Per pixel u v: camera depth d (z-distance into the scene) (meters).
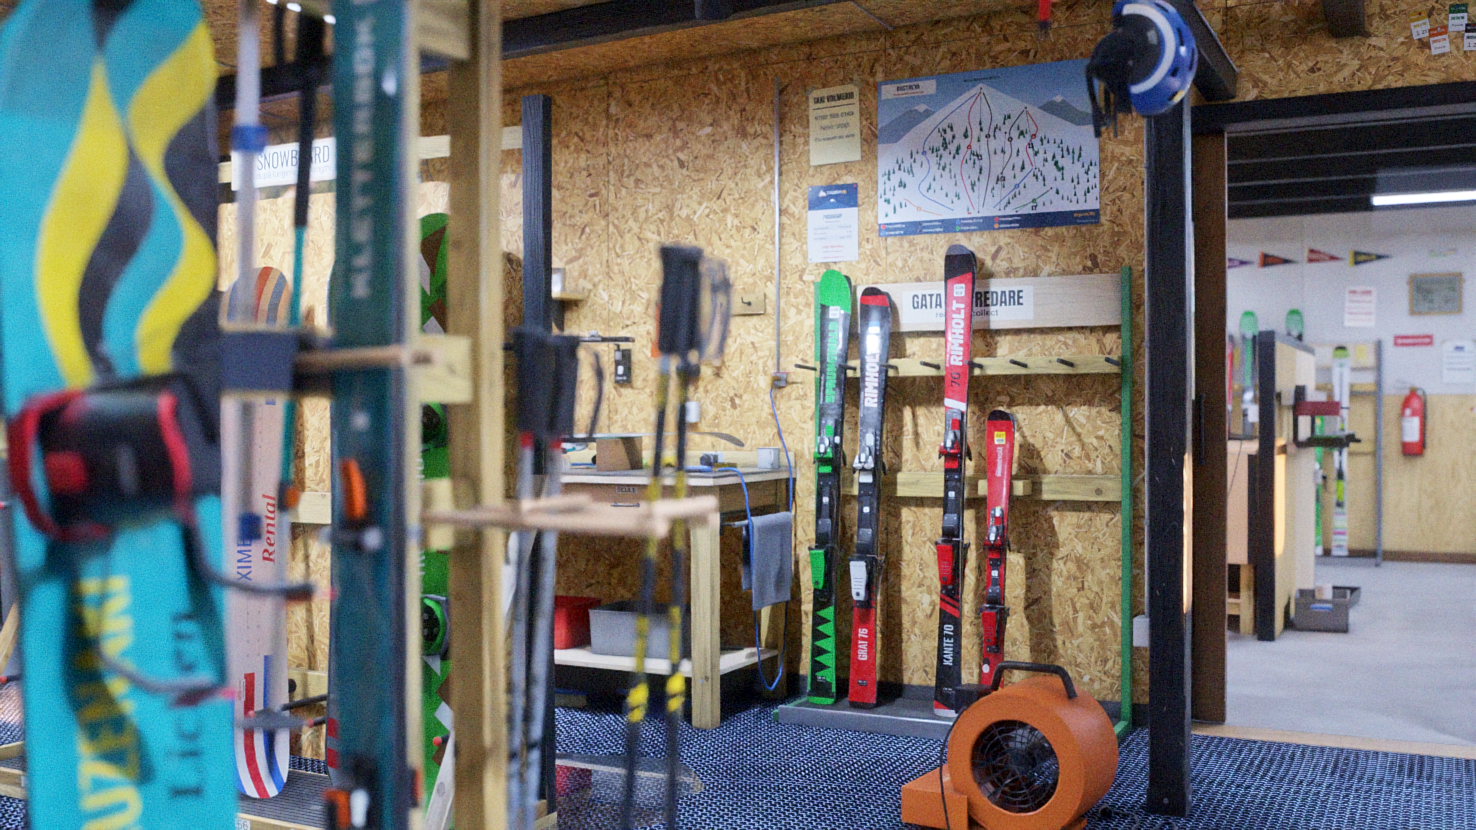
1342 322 10.217
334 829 1.590
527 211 3.768
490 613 1.973
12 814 3.861
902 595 5.302
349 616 1.646
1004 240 5.102
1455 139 6.994
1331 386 10.138
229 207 4.340
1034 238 5.050
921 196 5.241
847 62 5.377
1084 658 4.987
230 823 1.524
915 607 5.278
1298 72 4.629
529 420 1.785
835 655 5.161
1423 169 7.779
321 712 4.190
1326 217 10.256
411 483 1.823
